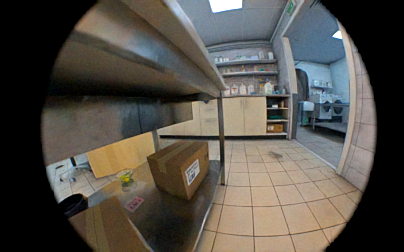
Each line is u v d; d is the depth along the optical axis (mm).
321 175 542
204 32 1671
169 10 67
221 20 1311
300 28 1070
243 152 1367
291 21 772
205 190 444
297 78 1487
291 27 883
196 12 1090
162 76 289
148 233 200
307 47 1572
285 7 708
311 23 834
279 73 1754
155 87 400
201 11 1077
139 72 218
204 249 274
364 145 250
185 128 2191
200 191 438
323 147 990
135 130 270
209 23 1394
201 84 277
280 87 1845
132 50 68
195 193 424
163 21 82
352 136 360
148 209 303
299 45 1623
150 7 56
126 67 170
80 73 107
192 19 1255
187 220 275
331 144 996
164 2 55
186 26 104
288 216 353
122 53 65
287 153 1109
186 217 288
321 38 1061
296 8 554
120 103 214
